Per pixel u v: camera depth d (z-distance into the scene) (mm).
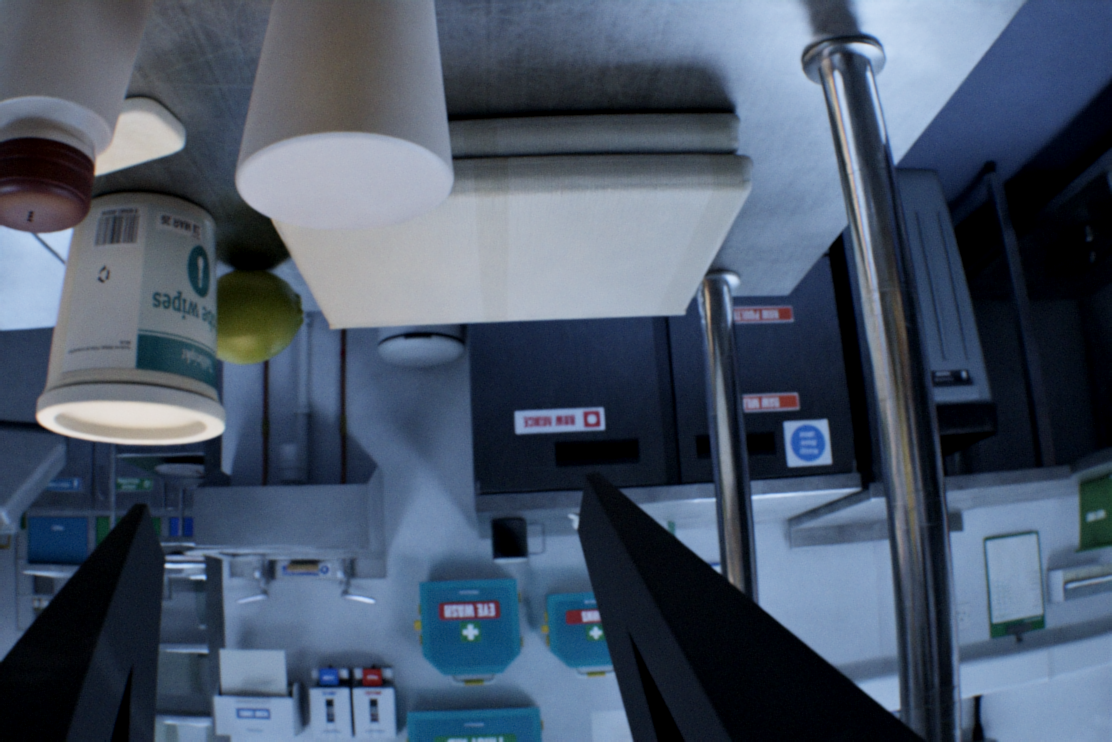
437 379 2917
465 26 368
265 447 2802
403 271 520
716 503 640
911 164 2498
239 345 576
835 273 2862
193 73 378
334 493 2444
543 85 417
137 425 526
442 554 2787
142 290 463
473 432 2166
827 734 78
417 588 2757
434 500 2825
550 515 2232
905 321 357
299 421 2807
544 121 439
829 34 380
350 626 2715
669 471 2189
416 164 251
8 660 78
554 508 2123
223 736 2597
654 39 384
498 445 2162
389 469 2839
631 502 106
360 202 271
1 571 8685
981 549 2886
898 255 364
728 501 630
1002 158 2451
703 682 83
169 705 4335
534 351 2221
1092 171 2106
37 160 241
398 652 2706
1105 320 3023
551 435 2175
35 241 524
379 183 260
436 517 2813
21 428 2293
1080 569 2772
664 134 439
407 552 2781
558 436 2175
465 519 2817
